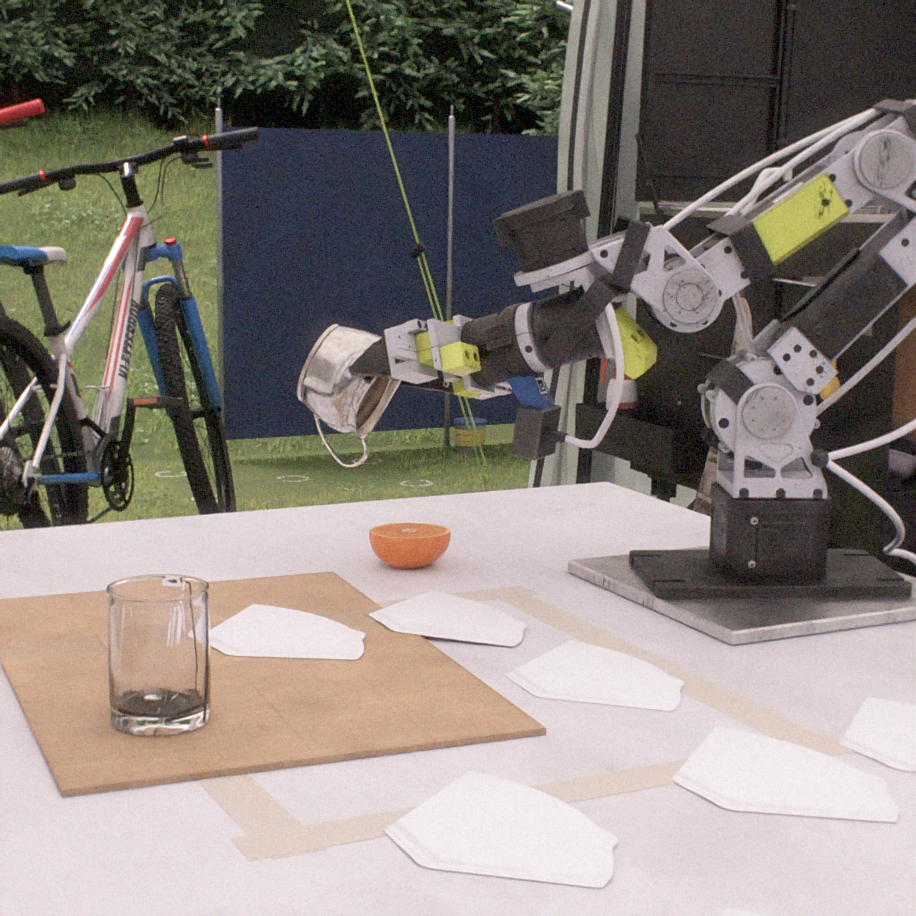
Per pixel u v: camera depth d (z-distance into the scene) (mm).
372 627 1228
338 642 1179
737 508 1314
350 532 1563
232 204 5705
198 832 858
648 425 2751
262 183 5737
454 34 10757
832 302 1290
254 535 1543
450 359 1299
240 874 809
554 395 3305
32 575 1381
